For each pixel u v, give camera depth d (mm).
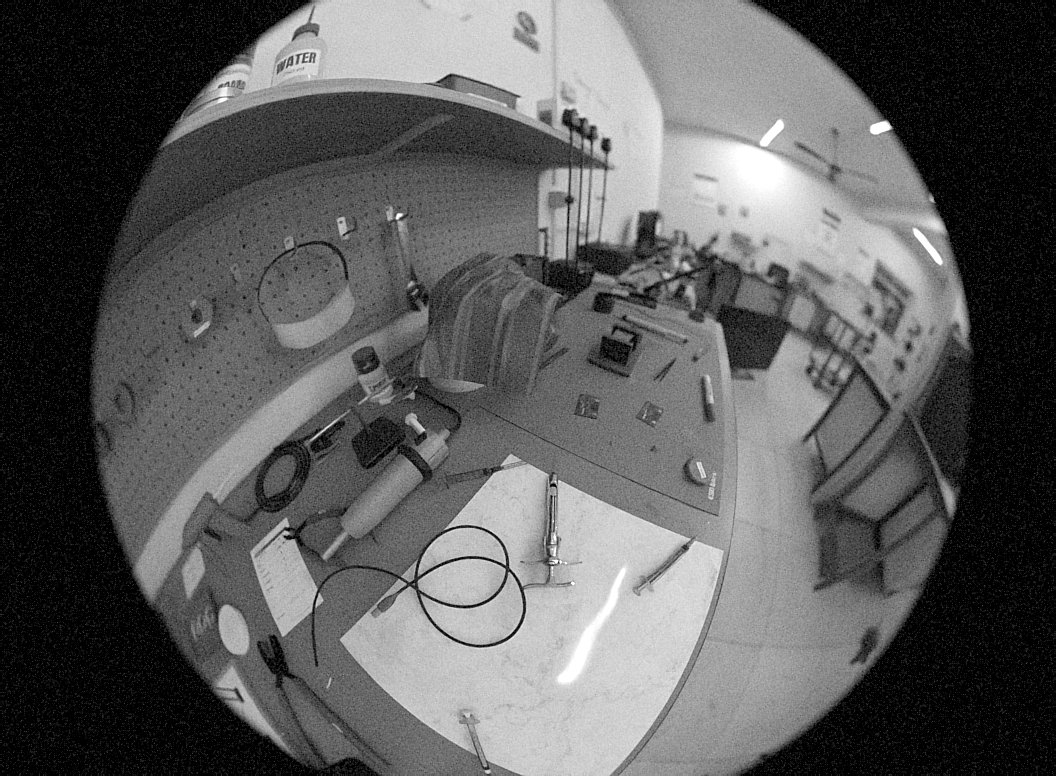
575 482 297
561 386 435
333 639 113
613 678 114
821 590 345
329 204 251
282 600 120
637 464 311
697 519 241
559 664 133
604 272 1057
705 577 182
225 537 137
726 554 197
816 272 2077
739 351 1583
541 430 360
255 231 162
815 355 2158
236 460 225
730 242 2944
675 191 2986
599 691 104
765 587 529
